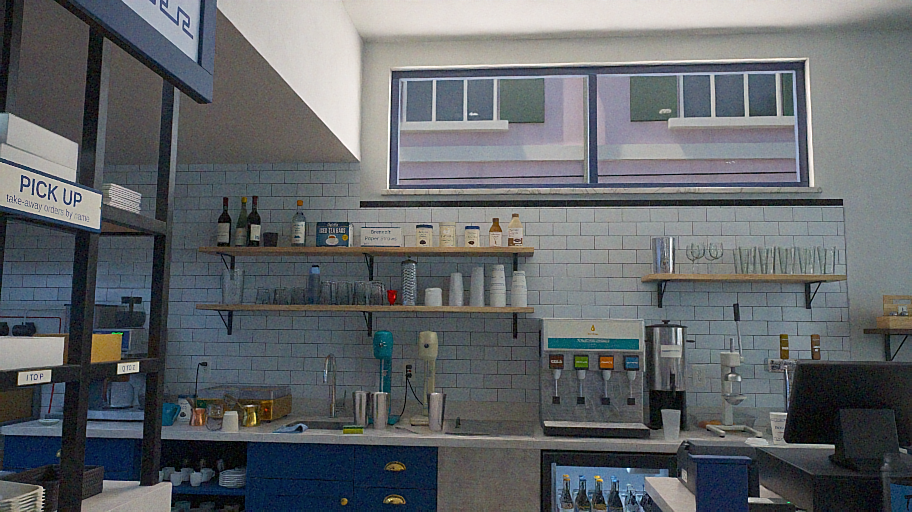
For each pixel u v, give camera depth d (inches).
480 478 126.51
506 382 154.05
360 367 157.25
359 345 157.79
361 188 161.59
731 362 134.70
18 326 161.62
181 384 160.49
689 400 150.21
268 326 160.11
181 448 151.73
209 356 160.60
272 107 122.38
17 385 60.09
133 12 59.18
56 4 83.95
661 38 159.05
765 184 155.99
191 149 152.17
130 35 58.73
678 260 153.52
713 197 154.28
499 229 152.16
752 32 156.79
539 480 125.56
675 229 154.28
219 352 160.49
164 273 85.38
